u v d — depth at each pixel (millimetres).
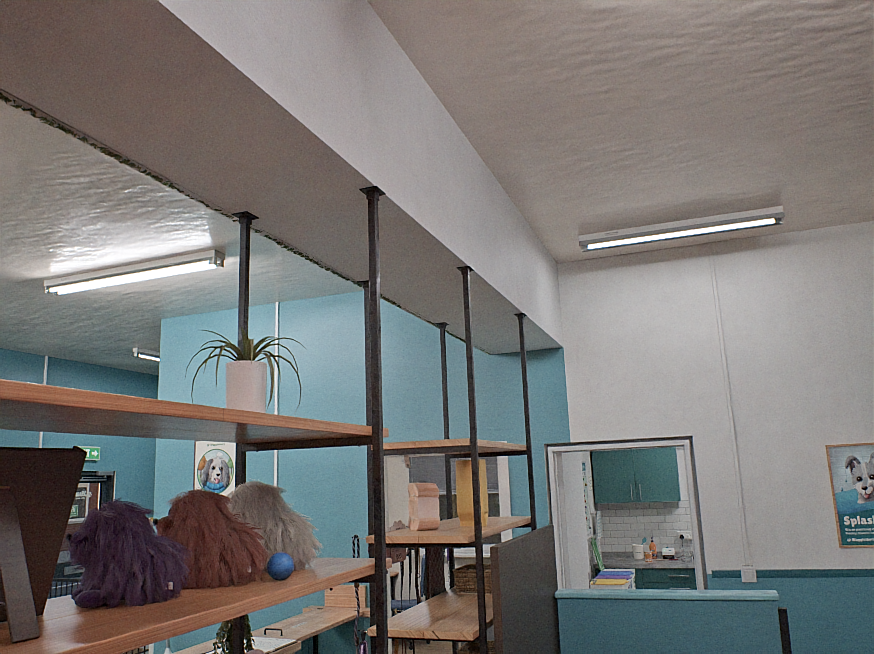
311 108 1800
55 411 1111
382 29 2336
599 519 7598
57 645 1024
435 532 2939
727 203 4087
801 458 4364
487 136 3177
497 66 2629
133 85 1546
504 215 3727
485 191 3401
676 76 2733
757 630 3248
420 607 3213
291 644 4071
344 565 1913
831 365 4399
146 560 1355
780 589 4272
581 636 3520
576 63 2625
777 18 2384
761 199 4041
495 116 3000
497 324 4186
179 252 4593
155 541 1418
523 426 5031
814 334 4467
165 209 3867
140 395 9284
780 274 4605
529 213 4142
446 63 2598
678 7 2316
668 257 4885
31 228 4058
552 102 2901
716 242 4788
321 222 2427
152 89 1566
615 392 4847
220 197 2180
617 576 6600
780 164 3572
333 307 5769
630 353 4859
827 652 4121
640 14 2348
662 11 2335
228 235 4315
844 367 4370
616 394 4842
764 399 4503
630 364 4845
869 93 2893
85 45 1395
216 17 1444
